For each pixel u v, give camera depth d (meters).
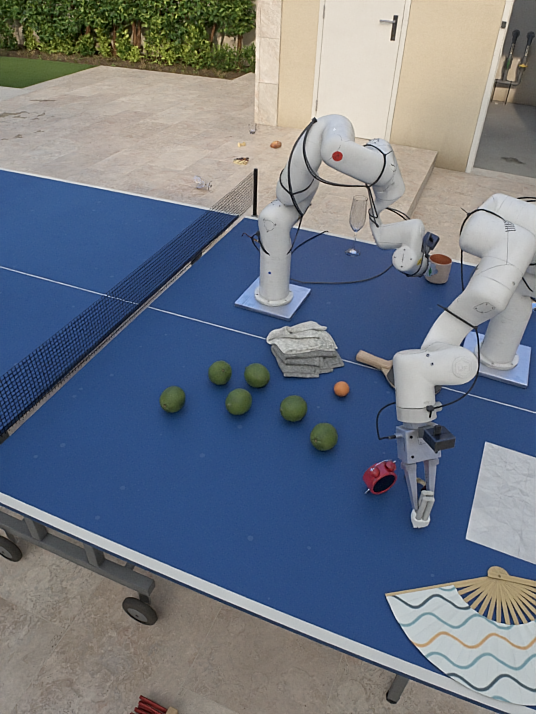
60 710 1.467
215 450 1.251
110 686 1.525
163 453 1.238
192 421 1.321
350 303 1.759
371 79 4.853
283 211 1.538
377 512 1.132
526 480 1.209
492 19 4.243
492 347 1.487
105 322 1.538
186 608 1.720
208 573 1.011
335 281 1.865
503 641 0.921
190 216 2.237
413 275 1.653
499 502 1.160
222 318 1.667
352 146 1.304
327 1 4.614
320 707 1.503
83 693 1.506
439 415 1.366
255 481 1.185
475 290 1.020
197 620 1.690
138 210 2.268
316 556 1.047
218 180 4.205
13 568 1.798
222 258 1.964
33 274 1.836
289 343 1.501
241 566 1.025
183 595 1.753
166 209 2.284
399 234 1.544
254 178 2.282
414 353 1.010
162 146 5.279
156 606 1.720
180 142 5.393
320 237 2.125
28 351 1.509
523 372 1.491
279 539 1.074
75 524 1.082
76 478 1.172
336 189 4.145
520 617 0.957
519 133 6.181
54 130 5.620
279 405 1.375
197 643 1.634
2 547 1.761
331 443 1.227
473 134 4.801
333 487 1.180
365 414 1.361
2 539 1.751
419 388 1.009
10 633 1.627
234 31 7.840
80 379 1.425
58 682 1.525
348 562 1.039
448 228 4.027
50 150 5.113
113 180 4.542
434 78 4.660
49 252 1.961
